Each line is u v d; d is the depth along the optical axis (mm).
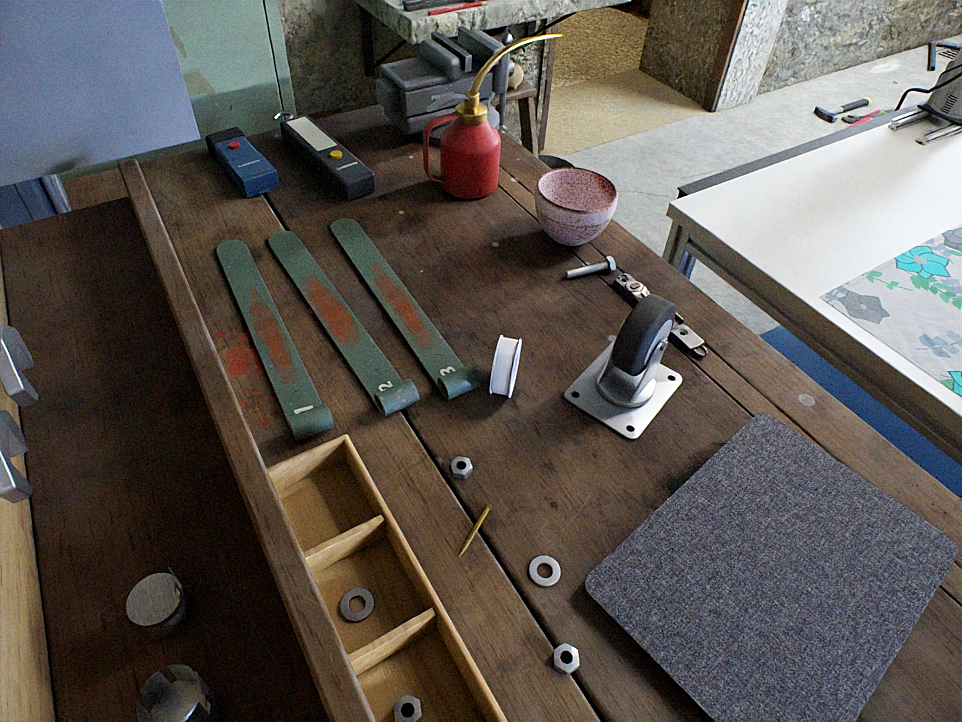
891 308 954
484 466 563
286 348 651
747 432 580
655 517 518
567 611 475
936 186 1202
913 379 855
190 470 279
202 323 309
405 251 774
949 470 1329
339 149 882
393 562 492
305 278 729
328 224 809
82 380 313
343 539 476
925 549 503
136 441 289
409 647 448
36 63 398
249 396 611
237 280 723
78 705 213
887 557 497
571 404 614
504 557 504
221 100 954
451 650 440
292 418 567
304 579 221
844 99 3107
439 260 763
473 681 412
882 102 3094
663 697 435
